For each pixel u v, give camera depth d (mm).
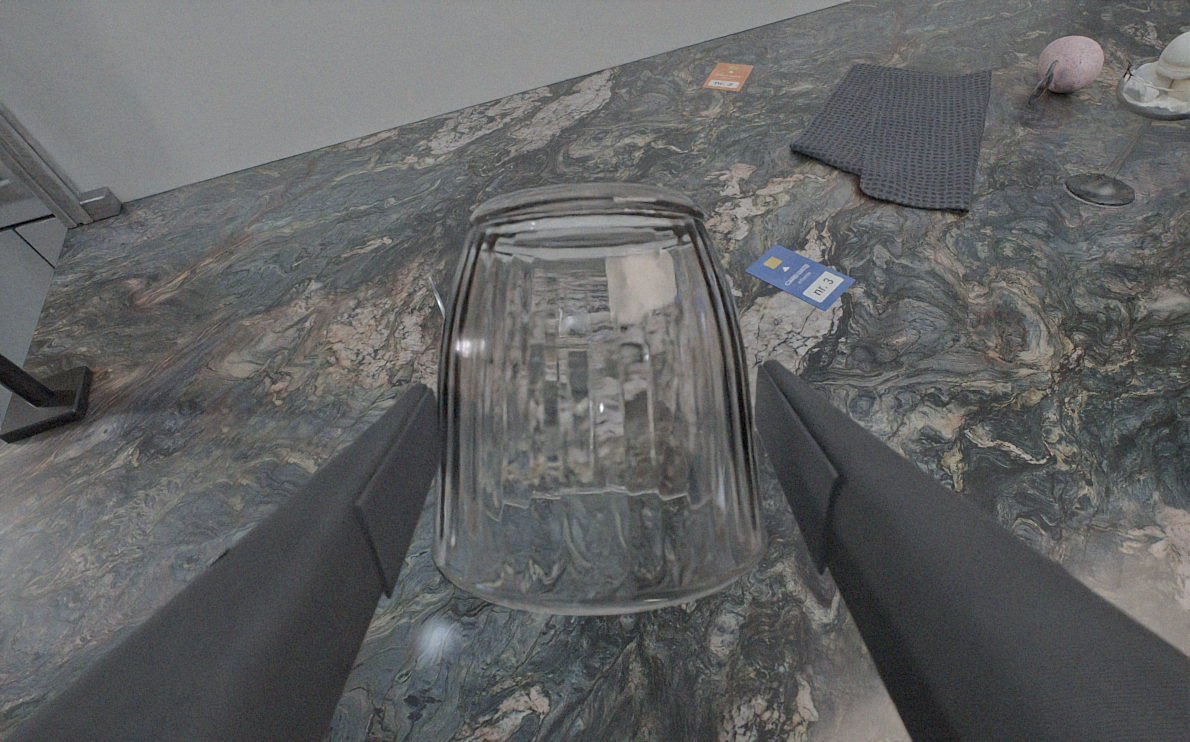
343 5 672
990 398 423
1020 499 371
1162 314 461
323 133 759
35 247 1095
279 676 65
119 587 383
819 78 782
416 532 391
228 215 679
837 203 594
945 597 62
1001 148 635
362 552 87
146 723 54
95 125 654
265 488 425
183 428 470
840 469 85
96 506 427
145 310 575
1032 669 52
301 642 70
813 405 101
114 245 658
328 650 75
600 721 310
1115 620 56
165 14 613
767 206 601
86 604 378
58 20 582
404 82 757
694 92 786
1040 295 486
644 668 325
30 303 1162
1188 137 618
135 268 624
